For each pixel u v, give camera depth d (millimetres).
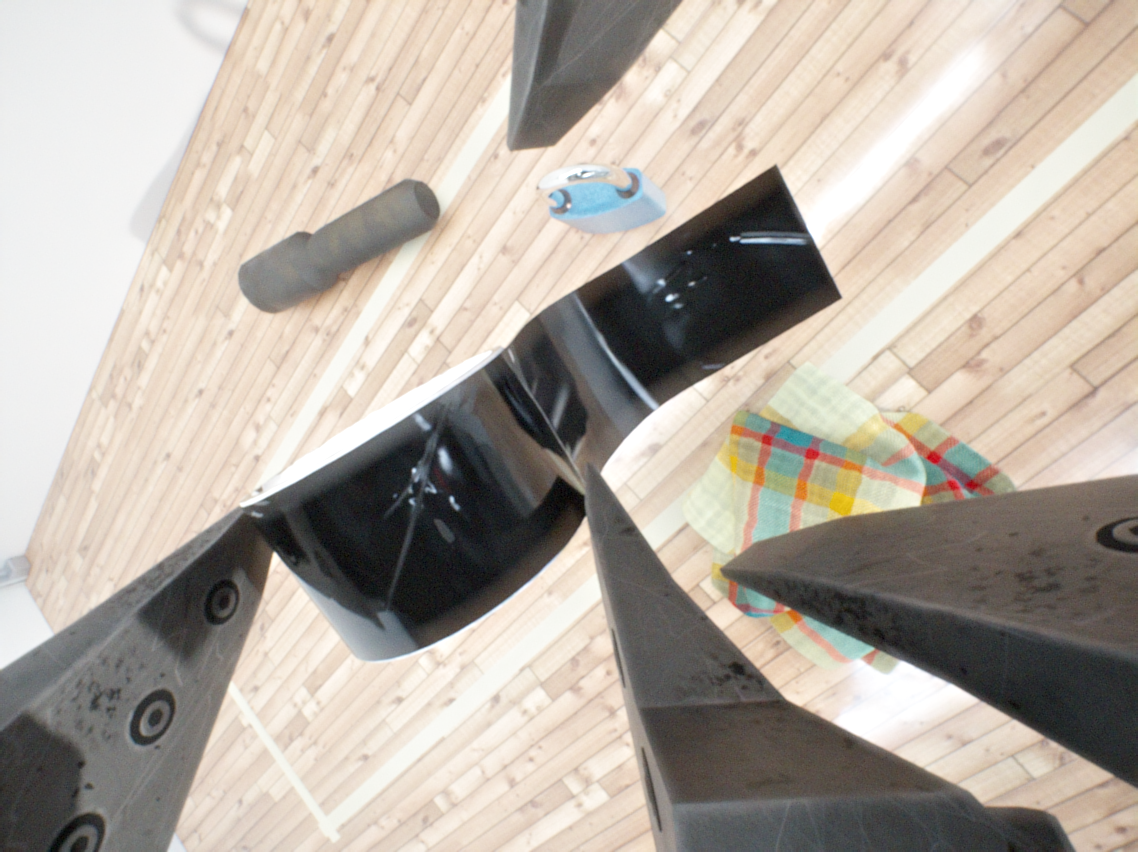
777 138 283
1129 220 232
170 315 502
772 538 98
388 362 405
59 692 79
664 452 329
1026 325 251
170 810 96
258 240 444
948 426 269
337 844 504
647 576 82
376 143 385
